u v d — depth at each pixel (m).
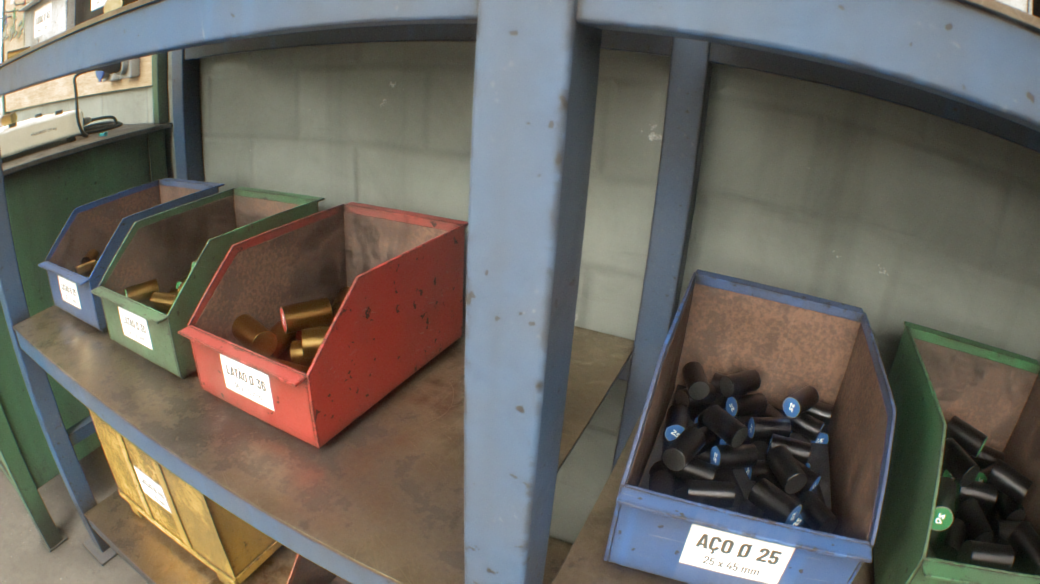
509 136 0.276
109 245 0.777
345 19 0.290
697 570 0.462
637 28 0.238
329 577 0.971
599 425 1.010
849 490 0.496
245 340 0.664
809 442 0.636
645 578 0.492
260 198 0.933
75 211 0.862
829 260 0.745
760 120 0.713
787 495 0.463
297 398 0.589
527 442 0.345
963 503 0.483
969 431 0.546
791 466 0.499
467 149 0.909
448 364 0.813
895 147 0.644
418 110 0.916
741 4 0.212
